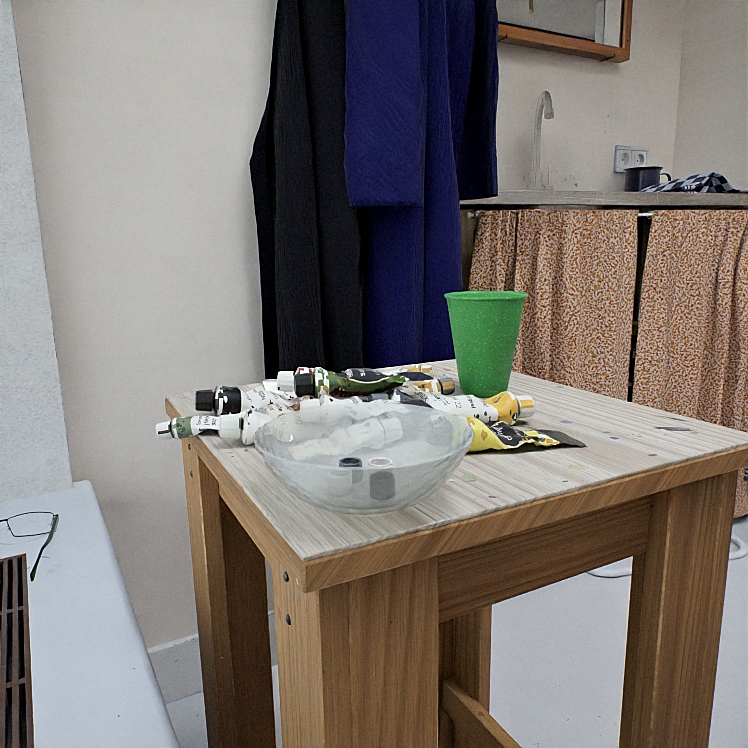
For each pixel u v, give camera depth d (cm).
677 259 152.1
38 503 91.4
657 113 203.2
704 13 195.8
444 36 104.2
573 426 54.1
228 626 67.2
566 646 128.2
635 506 49.1
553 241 137.9
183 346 106.0
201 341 107.3
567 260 139.4
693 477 46.6
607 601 143.8
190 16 97.7
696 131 202.6
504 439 47.4
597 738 104.4
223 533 71.6
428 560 37.9
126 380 102.4
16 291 88.5
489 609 84.7
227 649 67.6
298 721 40.6
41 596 66.9
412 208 106.6
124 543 106.8
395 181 101.4
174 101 98.6
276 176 100.8
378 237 108.0
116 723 48.8
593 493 41.8
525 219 134.1
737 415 166.3
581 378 150.8
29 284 89.1
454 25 109.8
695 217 150.7
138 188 98.3
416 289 109.8
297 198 100.4
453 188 107.5
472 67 119.0
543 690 115.8
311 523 36.4
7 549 77.6
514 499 39.2
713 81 195.9
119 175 96.6
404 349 110.8
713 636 54.0
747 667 120.9
